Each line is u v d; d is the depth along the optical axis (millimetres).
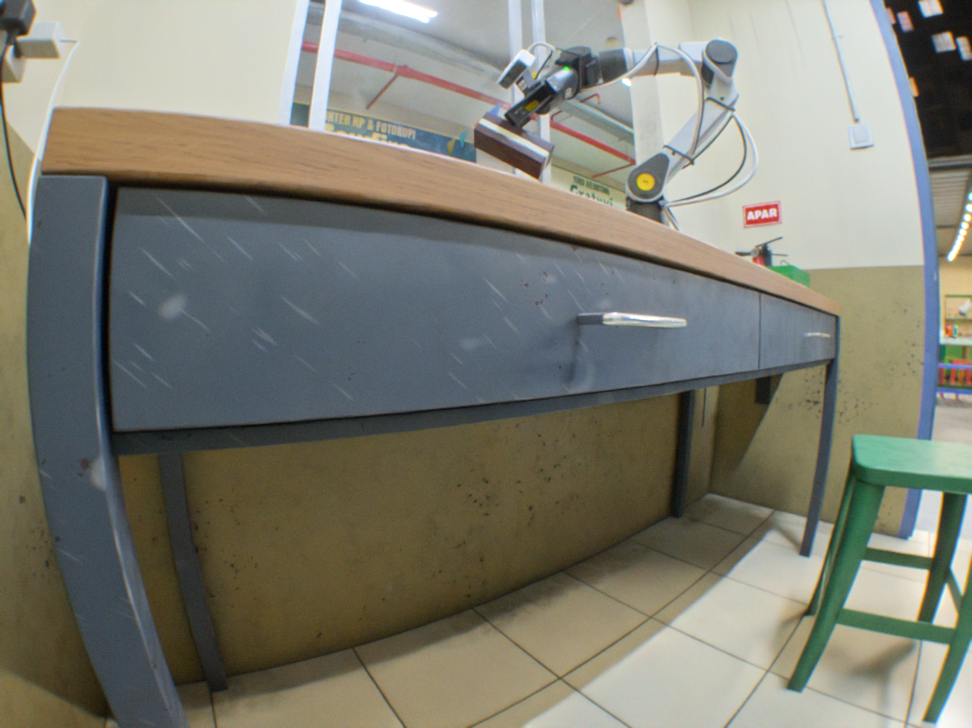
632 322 306
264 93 625
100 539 148
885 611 659
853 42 961
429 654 759
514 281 285
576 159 5348
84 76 446
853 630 638
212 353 185
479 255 268
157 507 567
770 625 739
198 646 560
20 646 270
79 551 142
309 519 716
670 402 1358
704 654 695
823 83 1098
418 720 580
